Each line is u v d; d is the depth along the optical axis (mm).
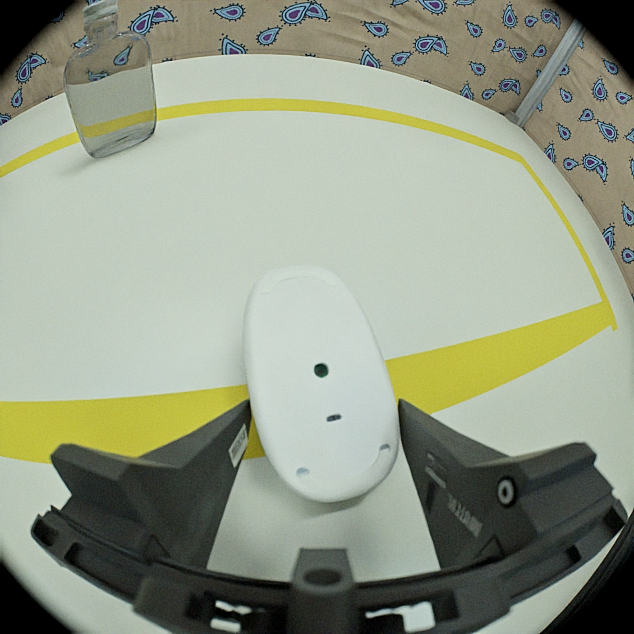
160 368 131
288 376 111
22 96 186
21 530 63
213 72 284
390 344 162
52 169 169
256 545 105
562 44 224
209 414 128
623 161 256
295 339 118
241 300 155
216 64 302
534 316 200
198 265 158
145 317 140
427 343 167
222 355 141
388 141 258
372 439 105
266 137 221
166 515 54
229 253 165
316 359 116
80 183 168
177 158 193
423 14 272
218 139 211
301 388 110
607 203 340
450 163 269
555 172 423
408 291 179
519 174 325
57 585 54
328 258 177
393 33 323
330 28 313
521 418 159
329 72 336
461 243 212
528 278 219
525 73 358
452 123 339
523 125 497
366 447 103
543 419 162
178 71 281
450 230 215
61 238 145
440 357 164
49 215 150
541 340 191
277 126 233
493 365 170
